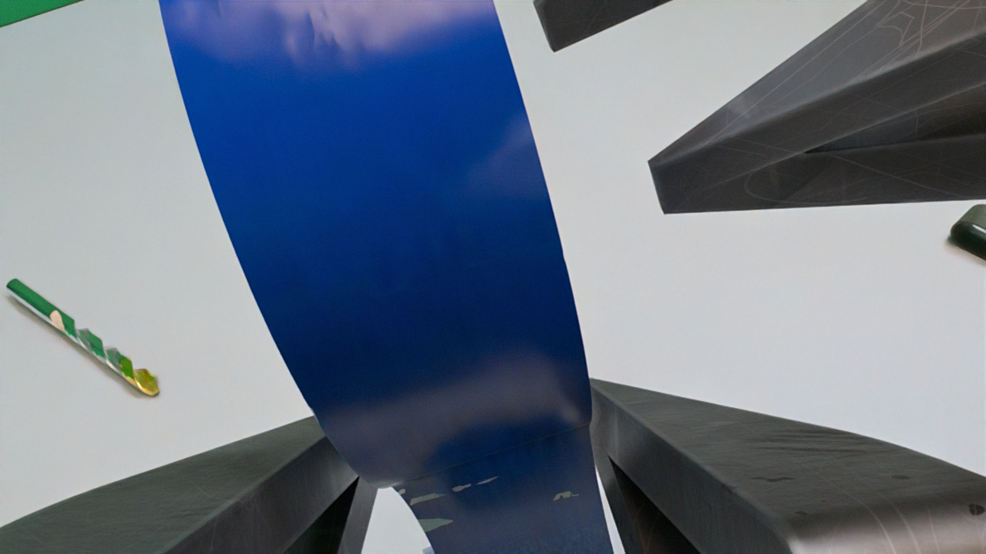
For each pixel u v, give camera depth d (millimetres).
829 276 384
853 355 348
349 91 65
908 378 337
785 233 408
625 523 105
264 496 78
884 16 79
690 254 402
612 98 513
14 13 664
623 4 123
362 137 66
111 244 438
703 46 555
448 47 65
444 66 65
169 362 371
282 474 83
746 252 400
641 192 440
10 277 424
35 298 396
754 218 418
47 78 588
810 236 405
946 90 78
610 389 114
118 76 581
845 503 57
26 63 609
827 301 372
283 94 65
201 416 347
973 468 303
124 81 575
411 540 298
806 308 370
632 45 562
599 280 392
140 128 526
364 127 65
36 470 331
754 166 91
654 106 503
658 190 96
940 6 76
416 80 65
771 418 85
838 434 75
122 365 359
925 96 79
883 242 399
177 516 68
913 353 346
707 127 90
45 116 547
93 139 520
